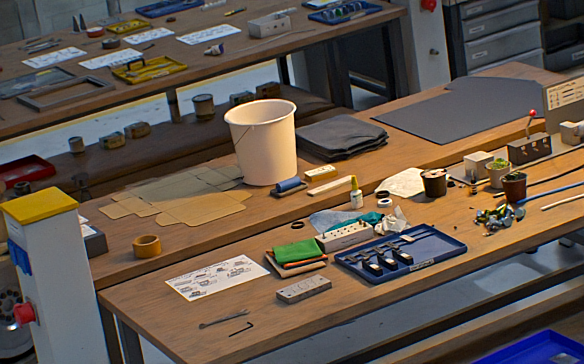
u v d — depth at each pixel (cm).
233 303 491.6
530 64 858.7
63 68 792.2
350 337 657.2
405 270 492.4
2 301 624.2
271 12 836.0
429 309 671.0
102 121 1001.8
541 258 702.7
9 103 746.5
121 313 499.6
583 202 525.4
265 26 787.7
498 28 841.7
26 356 636.1
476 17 831.3
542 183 547.1
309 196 569.6
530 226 513.1
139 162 843.2
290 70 1046.1
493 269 699.5
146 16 868.7
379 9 802.7
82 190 814.6
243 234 551.5
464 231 517.6
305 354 648.7
